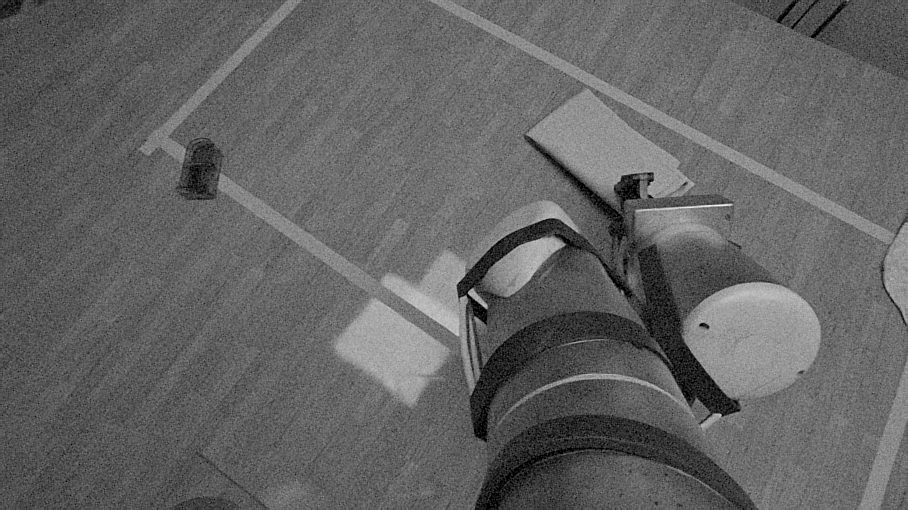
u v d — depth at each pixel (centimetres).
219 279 70.2
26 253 71.5
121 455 62.4
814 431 63.4
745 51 83.7
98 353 66.7
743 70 82.4
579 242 34.9
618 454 17.0
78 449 62.7
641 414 19.0
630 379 21.1
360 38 84.7
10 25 114.8
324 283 70.0
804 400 64.7
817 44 84.3
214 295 69.4
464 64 82.8
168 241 72.1
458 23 85.8
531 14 86.4
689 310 35.1
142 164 76.4
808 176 75.8
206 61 83.0
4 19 113.7
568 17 86.2
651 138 78.0
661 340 35.6
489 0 87.5
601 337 23.8
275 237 72.4
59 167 76.2
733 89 81.1
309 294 69.5
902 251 71.0
